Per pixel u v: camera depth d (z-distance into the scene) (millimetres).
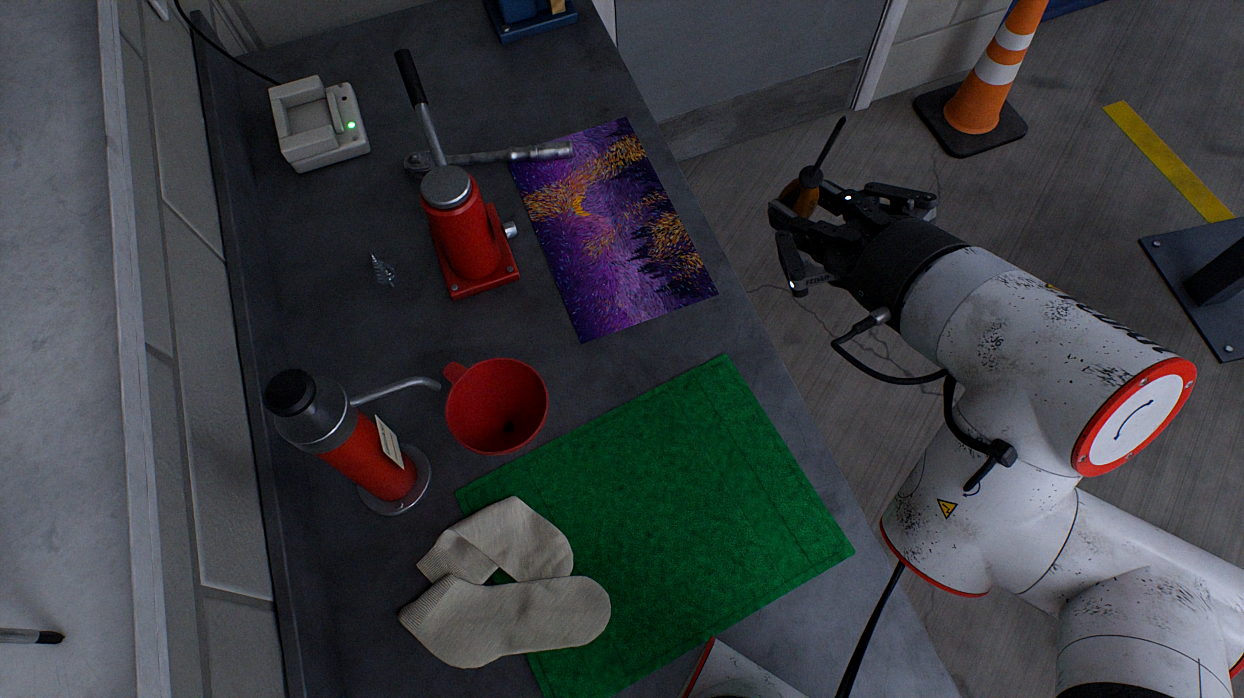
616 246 1001
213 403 741
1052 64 2315
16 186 459
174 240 786
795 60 1989
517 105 1130
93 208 448
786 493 834
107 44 503
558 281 980
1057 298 407
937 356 451
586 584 797
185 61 1030
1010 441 402
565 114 1117
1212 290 1845
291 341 960
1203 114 2196
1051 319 395
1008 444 398
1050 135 2188
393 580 815
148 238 728
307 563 781
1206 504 1685
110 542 354
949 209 2086
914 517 450
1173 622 370
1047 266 1987
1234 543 1644
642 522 827
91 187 456
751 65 1944
